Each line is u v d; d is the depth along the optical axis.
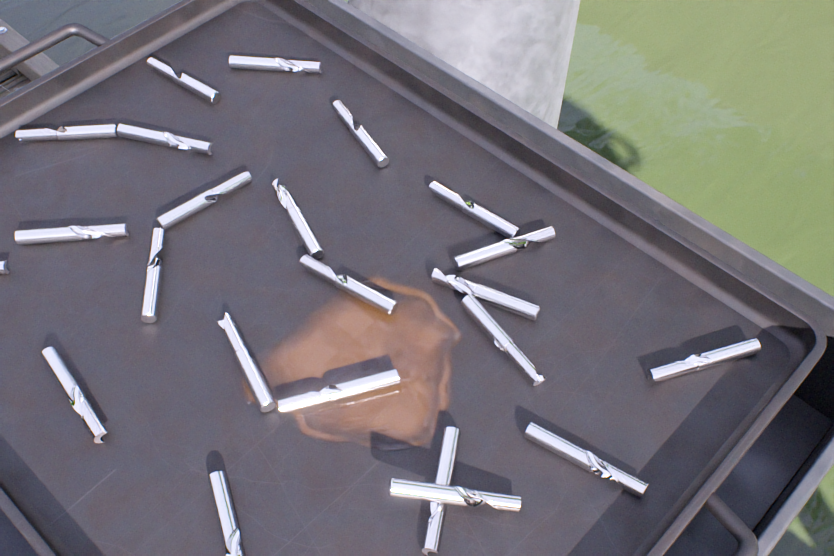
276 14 0.743
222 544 0.470
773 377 0.532
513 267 0.582
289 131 0.659
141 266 0.582
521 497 0.486
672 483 0.491
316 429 0.511
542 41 0.996
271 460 0.499
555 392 0.526
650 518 0.479
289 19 0.738
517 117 0.684
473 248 0.592
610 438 0.508
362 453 0.502
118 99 0.679
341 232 0.600
